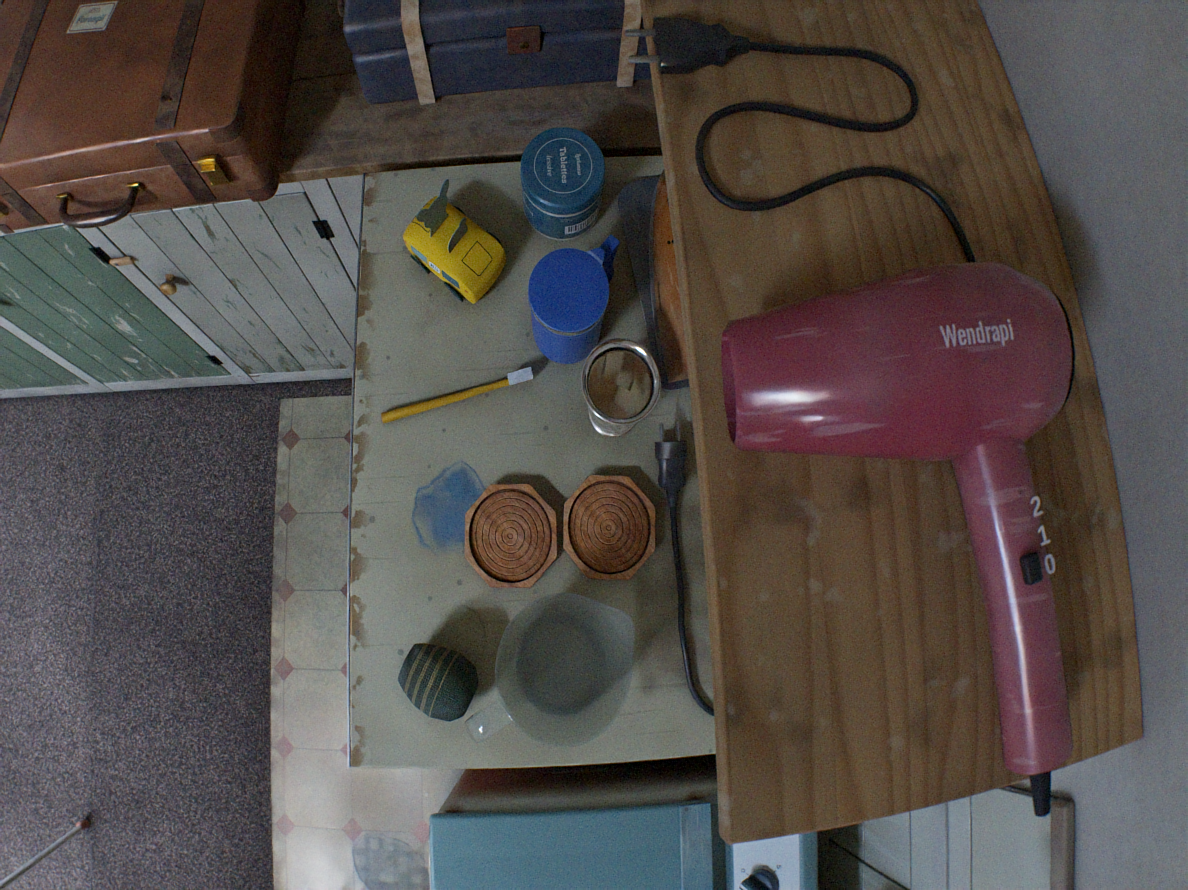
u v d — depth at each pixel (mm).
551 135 821
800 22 411
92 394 1768
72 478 1703
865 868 615
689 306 360
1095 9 301
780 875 592
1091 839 308
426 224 783
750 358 293
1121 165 302
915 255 362
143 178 859
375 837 1435
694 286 362
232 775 1484
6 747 1501
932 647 304
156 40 835
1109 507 315
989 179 375
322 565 1615
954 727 292
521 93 955
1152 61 264
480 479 786
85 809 1458
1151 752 271
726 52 390
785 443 299
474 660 731
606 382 801
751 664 308
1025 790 382
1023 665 262
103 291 1255
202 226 1080
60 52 847
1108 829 294
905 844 539
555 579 752
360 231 882
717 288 361
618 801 679
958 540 318
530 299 734
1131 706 284
